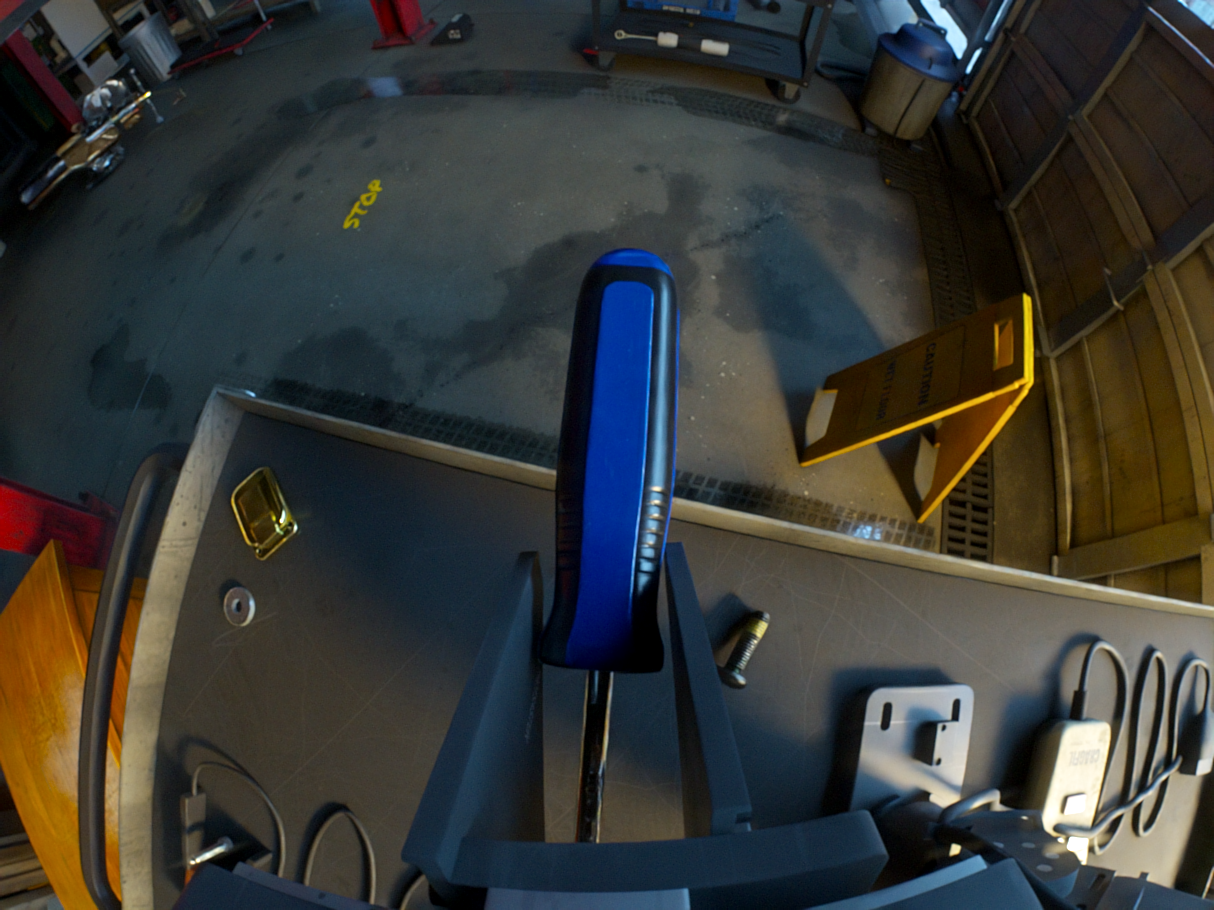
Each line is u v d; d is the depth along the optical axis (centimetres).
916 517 111.5
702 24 169.0
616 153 152.3
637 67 173.6
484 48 183.7
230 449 26.4
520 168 150.3
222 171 163.9
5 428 124.6
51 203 186.3
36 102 197.8
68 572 71.5
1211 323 56.1
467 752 5.6
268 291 136.8
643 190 145.8
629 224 140.7
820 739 21.2
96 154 167.8
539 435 119.2
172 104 203.6
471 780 5.4
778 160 152.3
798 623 23.1
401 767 20.8
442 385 123.8
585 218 141.7
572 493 10.4
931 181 153.8
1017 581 21.9
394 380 124.6
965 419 90.8
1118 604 22.3
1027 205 134.6
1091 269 101.9
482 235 140.2
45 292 151.5
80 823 15.8
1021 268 137.6
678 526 24.8
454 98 168.0
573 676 22.5
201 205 156.5
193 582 23.6
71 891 39.1
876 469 115.7
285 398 123.7
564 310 130.5
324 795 20.1
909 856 14.4
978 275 137.7
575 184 147.0
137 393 126.4
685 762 7.9
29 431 123.4
